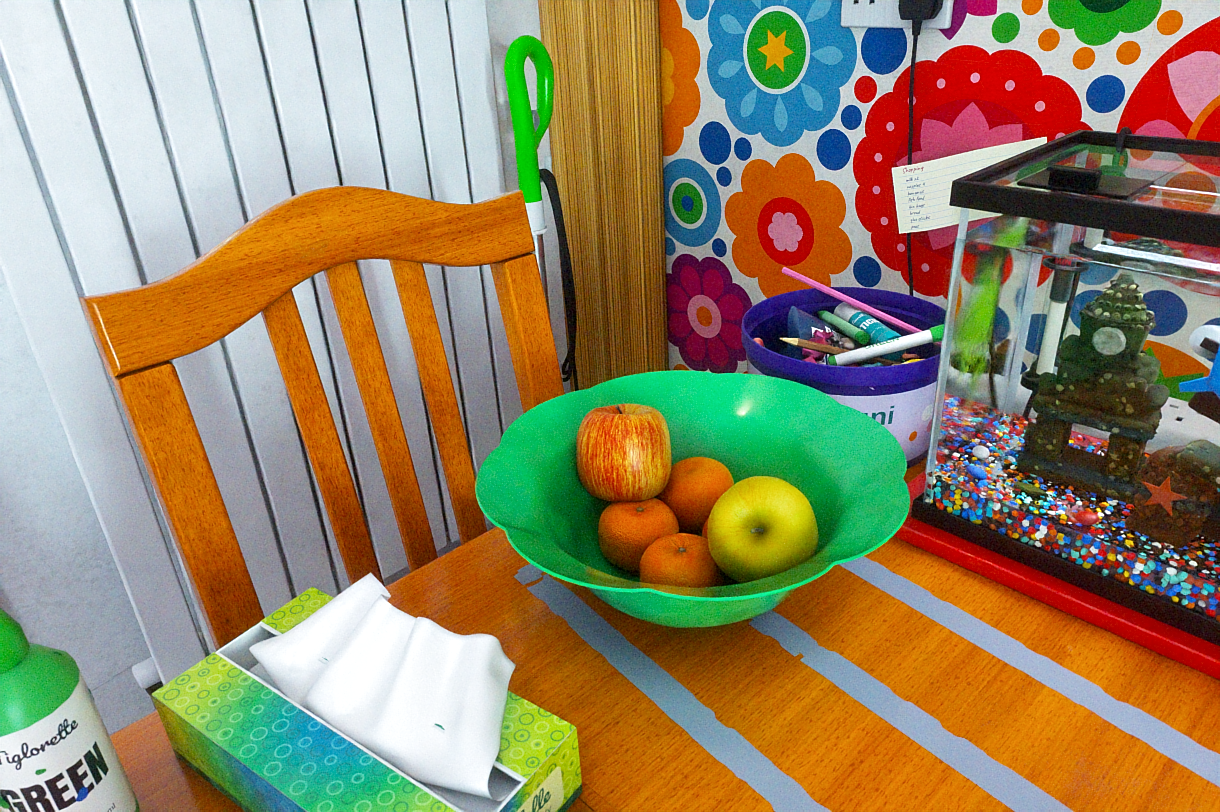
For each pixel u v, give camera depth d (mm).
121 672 1287
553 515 645
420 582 687
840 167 1189
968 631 607
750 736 536
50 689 437
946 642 599
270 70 1100
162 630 1222
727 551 564
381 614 522
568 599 659
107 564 1225
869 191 1170
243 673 534
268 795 469
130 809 493
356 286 745
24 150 947
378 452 783
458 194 1343
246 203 1128
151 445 650
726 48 1255
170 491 663
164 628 1223
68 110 963
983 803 487
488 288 1437
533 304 853
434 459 1573
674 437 734
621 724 550
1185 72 870
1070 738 523
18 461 1109
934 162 1056
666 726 547
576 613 645
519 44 1171
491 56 1312
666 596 496
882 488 596
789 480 693
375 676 519
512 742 476
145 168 1033
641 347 1552
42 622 1188
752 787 504
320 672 537
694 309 1489
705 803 496
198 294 657
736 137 1297
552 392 884
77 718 450
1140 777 496
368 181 1234
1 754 428
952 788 496
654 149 1396
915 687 564
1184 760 505
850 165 1177
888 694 560
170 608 1220
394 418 783
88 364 1054
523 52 1173
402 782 456
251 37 1071
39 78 937
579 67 1417
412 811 440
